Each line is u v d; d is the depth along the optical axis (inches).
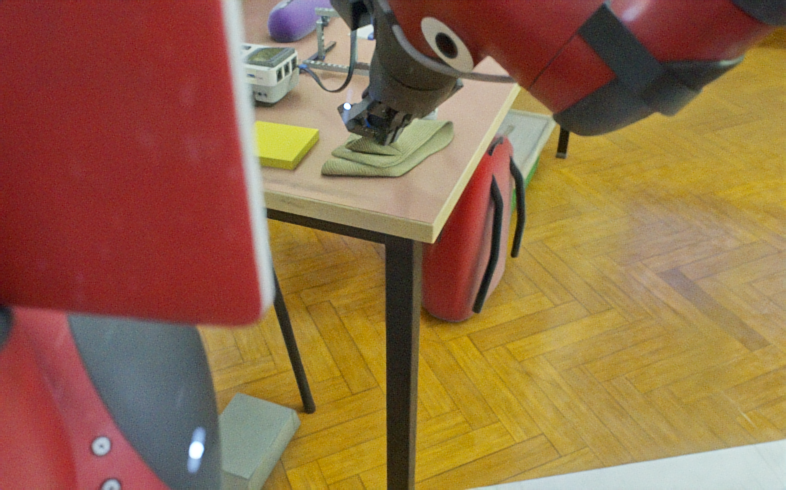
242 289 8.69
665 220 76.99
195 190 7.86
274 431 50.47
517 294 66.74
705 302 65.64
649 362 59.30
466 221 57.14
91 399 11.48
